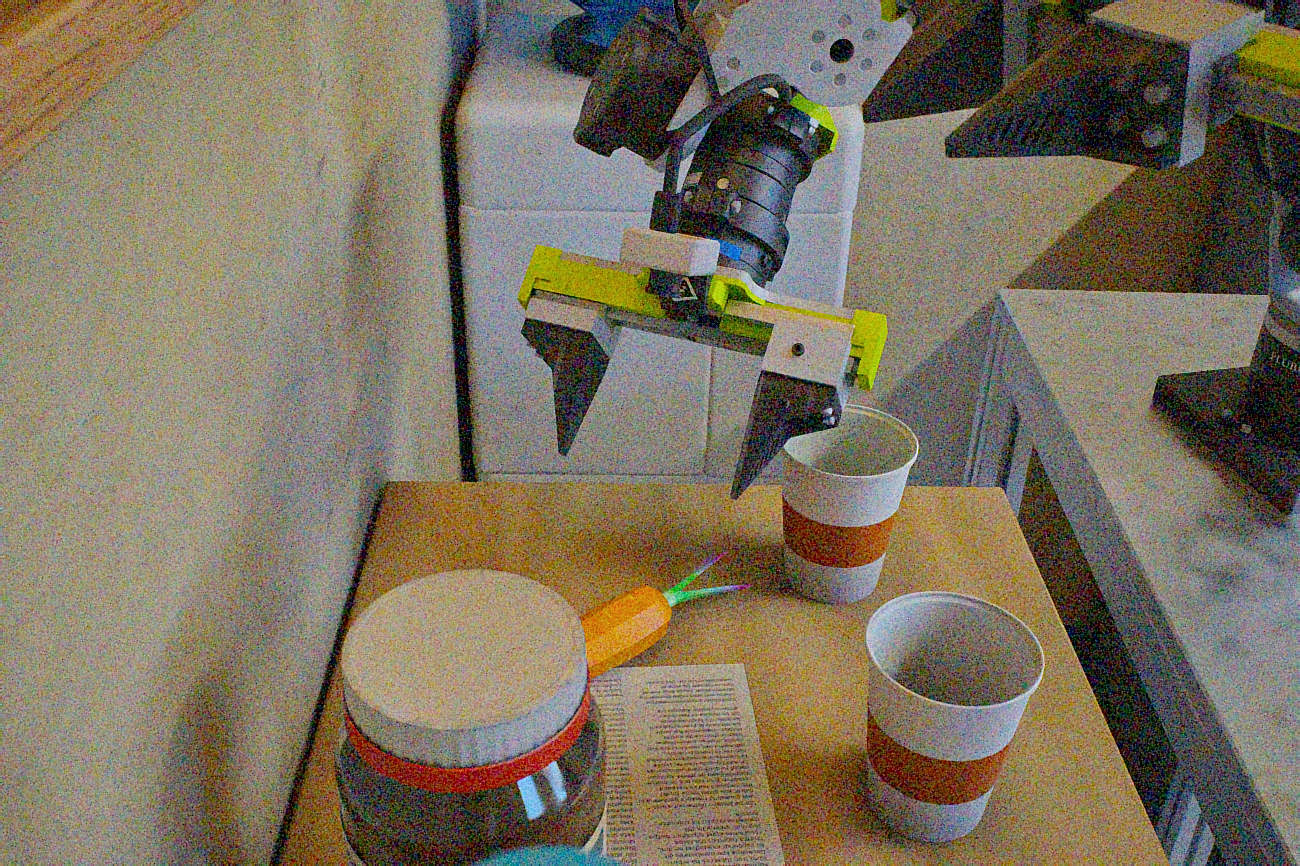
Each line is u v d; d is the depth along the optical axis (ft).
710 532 2.413
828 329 1.999
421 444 3.080
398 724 1.203
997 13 1.384
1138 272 5.018
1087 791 1.884
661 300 2.042
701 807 1.840
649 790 1.865
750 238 2.079
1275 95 1.210
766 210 2.077
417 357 3.004
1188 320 3.137
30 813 1.036
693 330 2.107
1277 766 1.883
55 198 1.070
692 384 3.700
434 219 3.255
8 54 0.839
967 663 1.840
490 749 1.213
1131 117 1.276
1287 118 1.212
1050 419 2.844
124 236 1.219
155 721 1.316
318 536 2.026
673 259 1.855
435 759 1.215
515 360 3.652
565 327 2.114
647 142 2.093
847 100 2.053
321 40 2.010
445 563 2.317
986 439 3.364
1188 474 2.548
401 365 2.784
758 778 1.889
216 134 1.493
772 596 2.255
